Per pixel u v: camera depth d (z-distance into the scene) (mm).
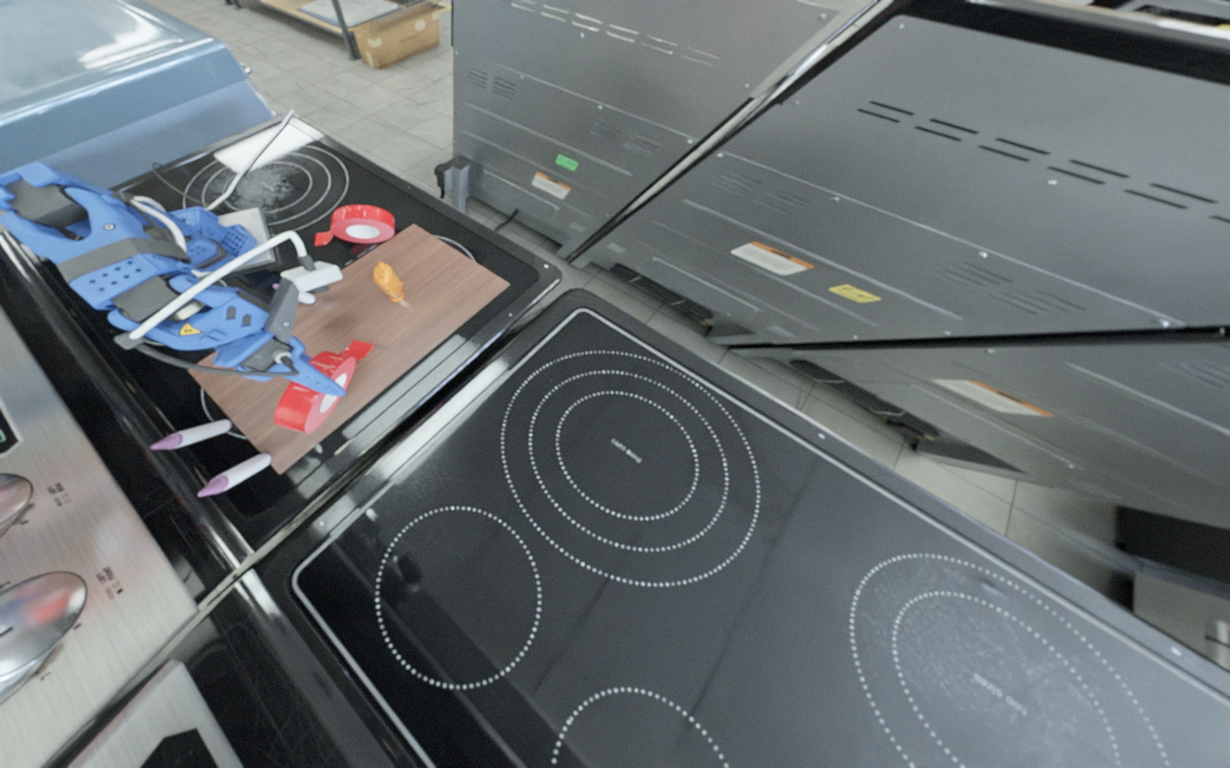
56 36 688
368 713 254
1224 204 352
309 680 260
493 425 360
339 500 324
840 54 433
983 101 393
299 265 467
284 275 243
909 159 476
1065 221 433
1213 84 305
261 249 218
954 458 977
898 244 576
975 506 1004
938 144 445
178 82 676
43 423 267
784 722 252
